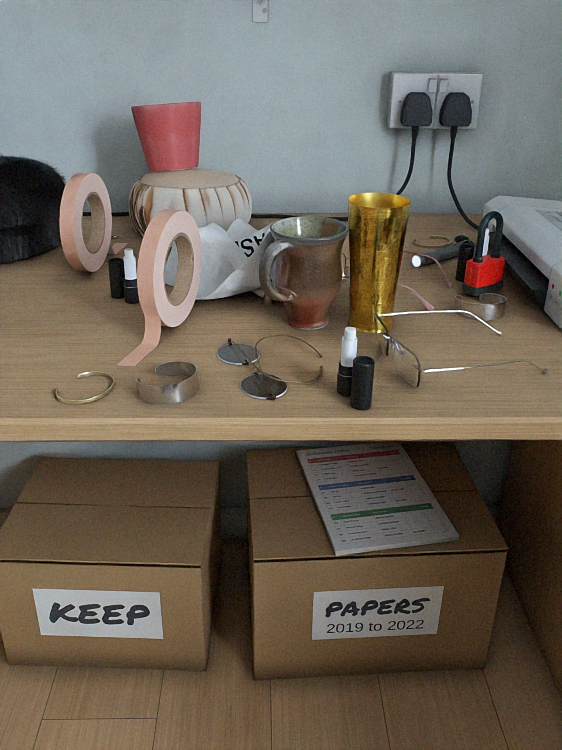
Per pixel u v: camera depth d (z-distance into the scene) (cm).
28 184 104.6
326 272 81.1
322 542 122.1
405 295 95.7
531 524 142.3
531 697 128.6
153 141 110.2
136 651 131.1
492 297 92.6
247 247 94.3
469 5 118.7
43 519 131.3
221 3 117.8
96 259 102.3
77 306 91.1
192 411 68.6
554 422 68.2
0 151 127.5
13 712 124.8
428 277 101.9
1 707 125.7
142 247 78.1
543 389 73.2
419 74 120.1
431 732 122.3
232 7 118.1
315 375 75.3
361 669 131.9
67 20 118.4
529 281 91.2
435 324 87.3
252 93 124.1
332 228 84.7
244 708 126.0
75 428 67.3
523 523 146.6
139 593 124.7
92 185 98.9
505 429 68.4
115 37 119.7
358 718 124.5
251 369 76.4
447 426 68.1
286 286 82.2
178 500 136.7
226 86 123.5
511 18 119.7
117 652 131.3
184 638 129.3
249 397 71.1
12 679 130.8
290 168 129.9
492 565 122.8
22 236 104.3
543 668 134.2
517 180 131.7
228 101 124.6
